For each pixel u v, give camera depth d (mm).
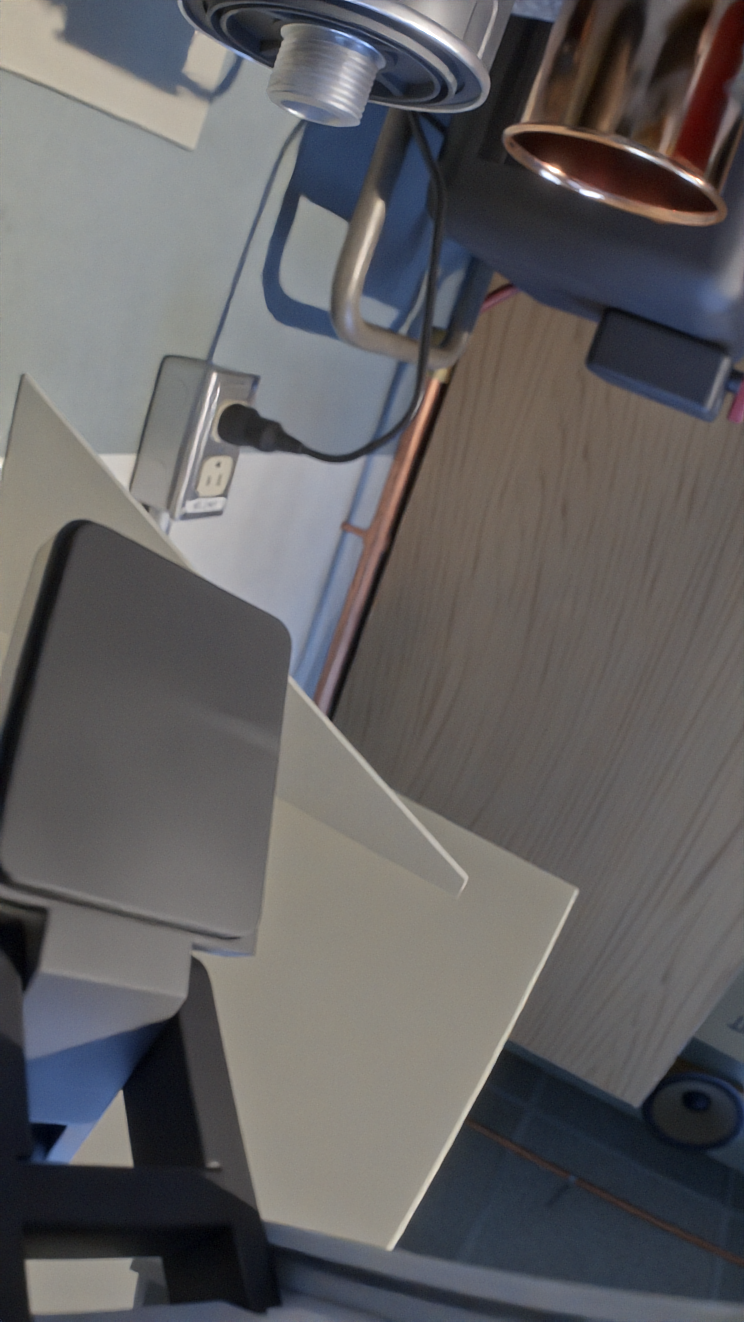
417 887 387
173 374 523
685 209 294
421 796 1032
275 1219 214
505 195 462
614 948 969
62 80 341
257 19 170
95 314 456
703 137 238
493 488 904
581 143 302
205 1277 65
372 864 393
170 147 435
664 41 223
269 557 790
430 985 328
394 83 189
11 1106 60
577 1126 2065
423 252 768
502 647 944
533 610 918
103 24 341
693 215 290
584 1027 1011
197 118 430
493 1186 1815
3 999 66
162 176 443
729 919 900
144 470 550
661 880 925
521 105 442
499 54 439
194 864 81
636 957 960
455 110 195
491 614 940
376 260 701
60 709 75
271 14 159
